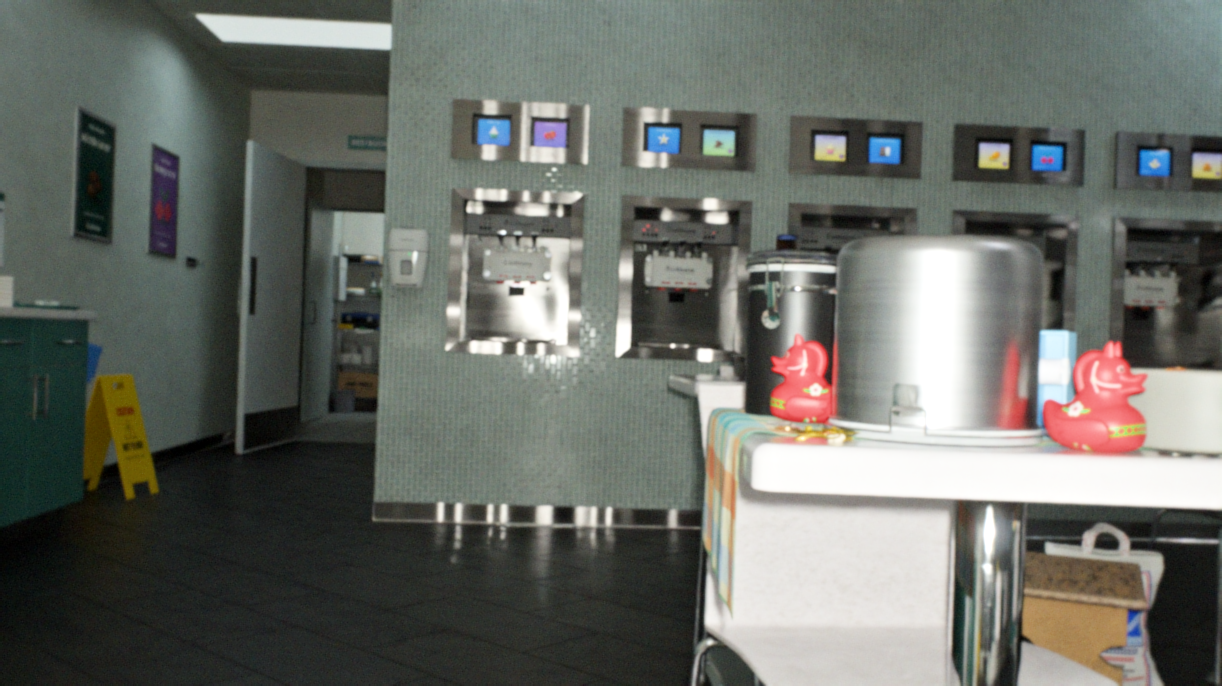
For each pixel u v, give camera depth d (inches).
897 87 199.81
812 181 198.86
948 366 38.13
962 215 199.91
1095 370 37.38
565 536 186.00
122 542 167.22
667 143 196.50
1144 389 36.98
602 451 196.63
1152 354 214.03
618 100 196.76
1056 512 201.60
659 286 205.94
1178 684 112.85
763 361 50.12
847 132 198.49
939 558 64.93
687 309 208.57
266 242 300.84
